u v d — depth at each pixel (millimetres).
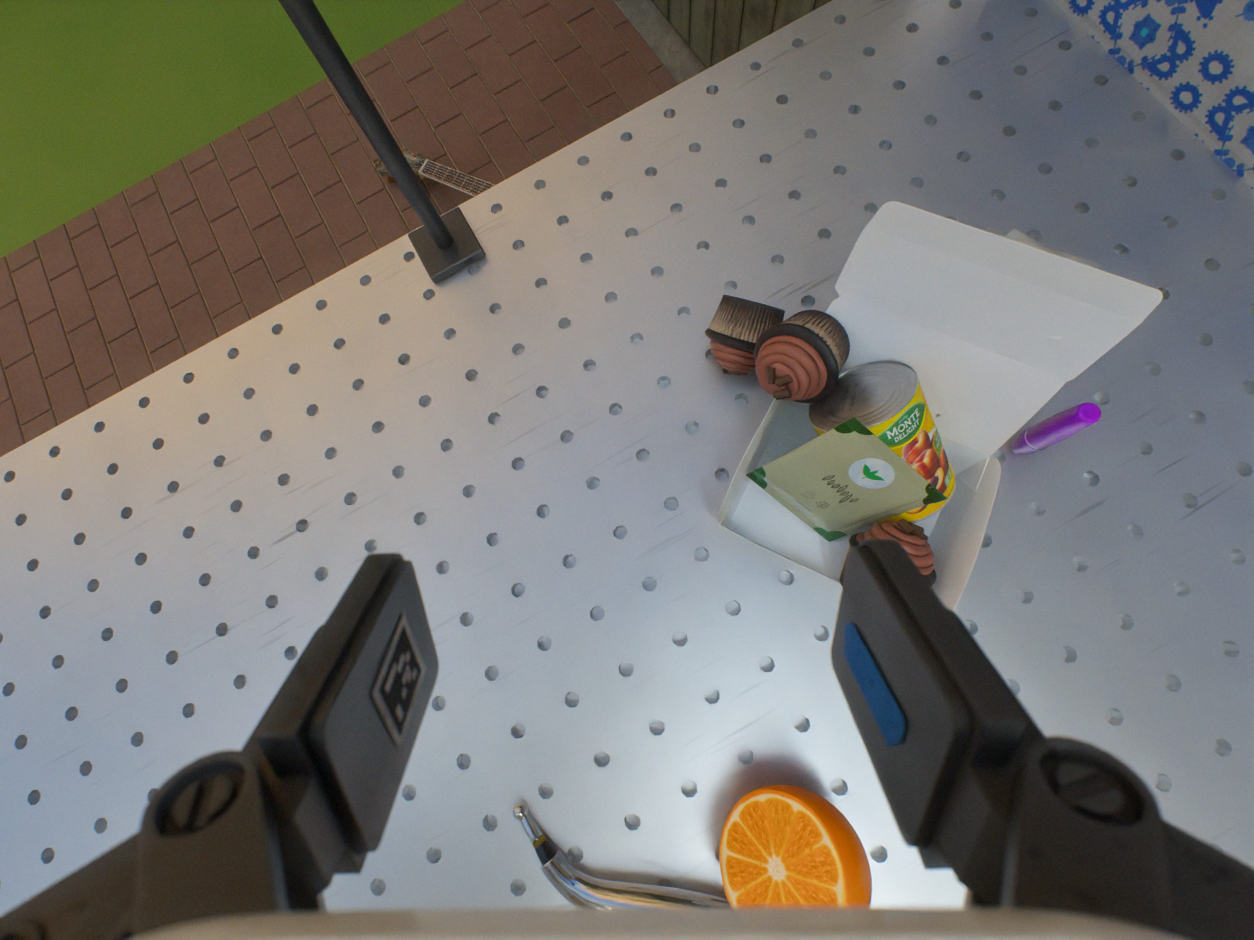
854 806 445
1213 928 57
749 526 501
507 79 1751
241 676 527
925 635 82
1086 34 576
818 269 549
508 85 1746
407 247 604
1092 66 567
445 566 535
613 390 544
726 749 463
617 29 1750
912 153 566
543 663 494
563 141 1678
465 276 589
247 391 589
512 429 546
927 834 83
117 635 541
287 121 1806
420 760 487
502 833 467
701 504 510
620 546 509
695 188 584
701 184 584
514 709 488
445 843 470
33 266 1783
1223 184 526
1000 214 542
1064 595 463
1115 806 63
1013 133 564
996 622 463
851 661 104
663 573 500
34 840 506
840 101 588
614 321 560
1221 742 435
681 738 469
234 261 1706
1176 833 65
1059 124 557
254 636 527
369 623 91
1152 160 538
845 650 107
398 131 1751
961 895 424
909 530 415
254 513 554
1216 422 480
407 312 587
